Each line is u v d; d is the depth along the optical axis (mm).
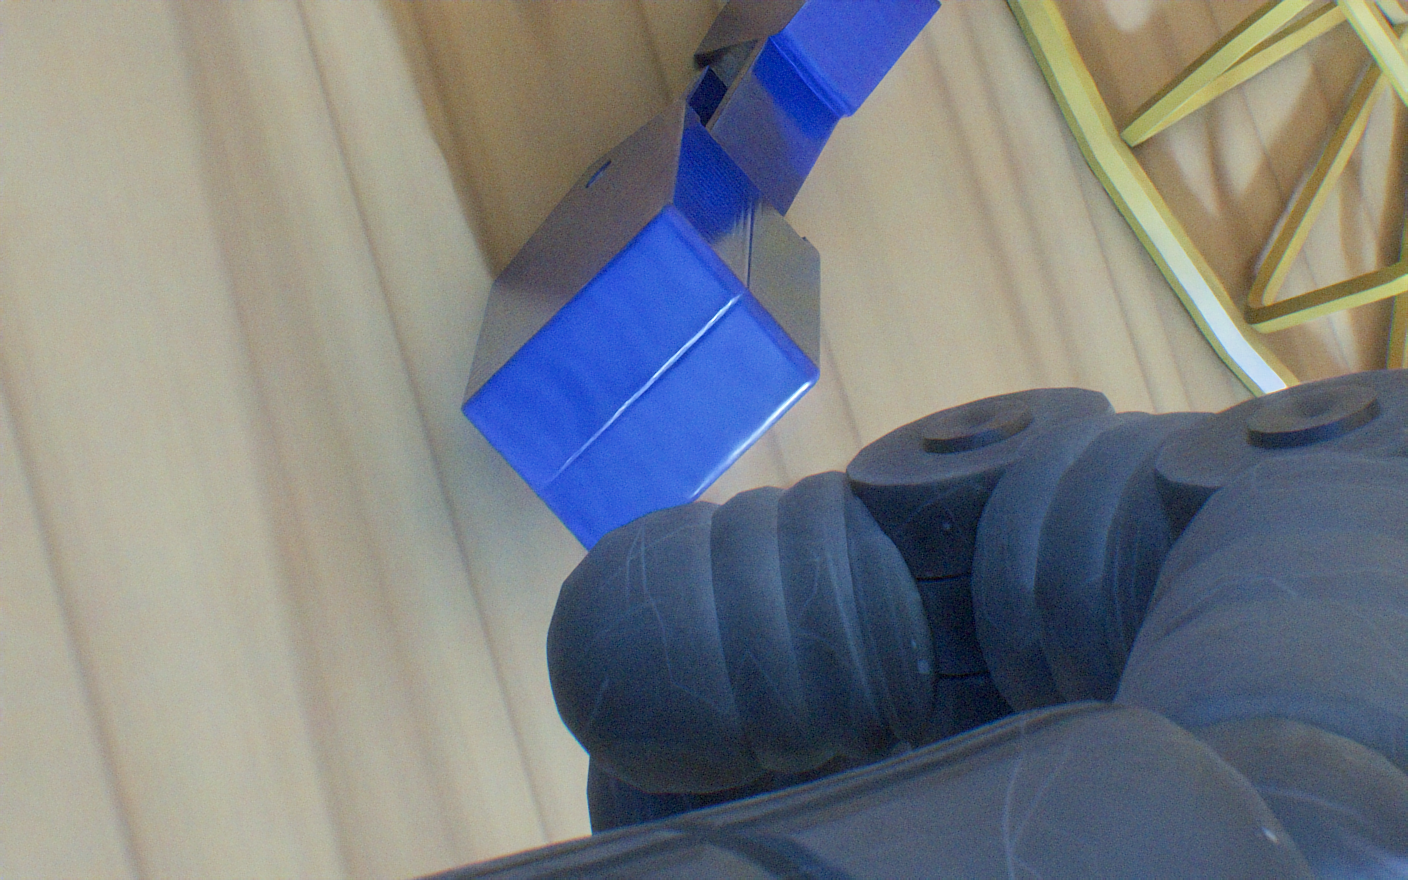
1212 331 392
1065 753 104
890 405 356
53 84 304
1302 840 105
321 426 307
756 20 347
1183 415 145
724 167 318
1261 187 413
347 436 309
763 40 337
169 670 286
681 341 296
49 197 299
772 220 319
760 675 149
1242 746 110
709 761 151
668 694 149
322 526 303
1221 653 116
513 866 101
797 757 151
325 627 298
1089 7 407
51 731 277
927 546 147
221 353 304
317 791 291
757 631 149
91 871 274
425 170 328
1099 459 143
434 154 330
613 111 348
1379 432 135
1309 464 132
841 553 149
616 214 307
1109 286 387
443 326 321
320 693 295
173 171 309
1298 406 139
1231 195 409
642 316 296
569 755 309
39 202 298
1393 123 437
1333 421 136
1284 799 106
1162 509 139
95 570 286
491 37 341
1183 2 419
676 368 297
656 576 150
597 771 167
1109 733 105
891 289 363
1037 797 102
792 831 101
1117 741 104
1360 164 429
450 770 300
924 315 365
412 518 309
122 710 282
